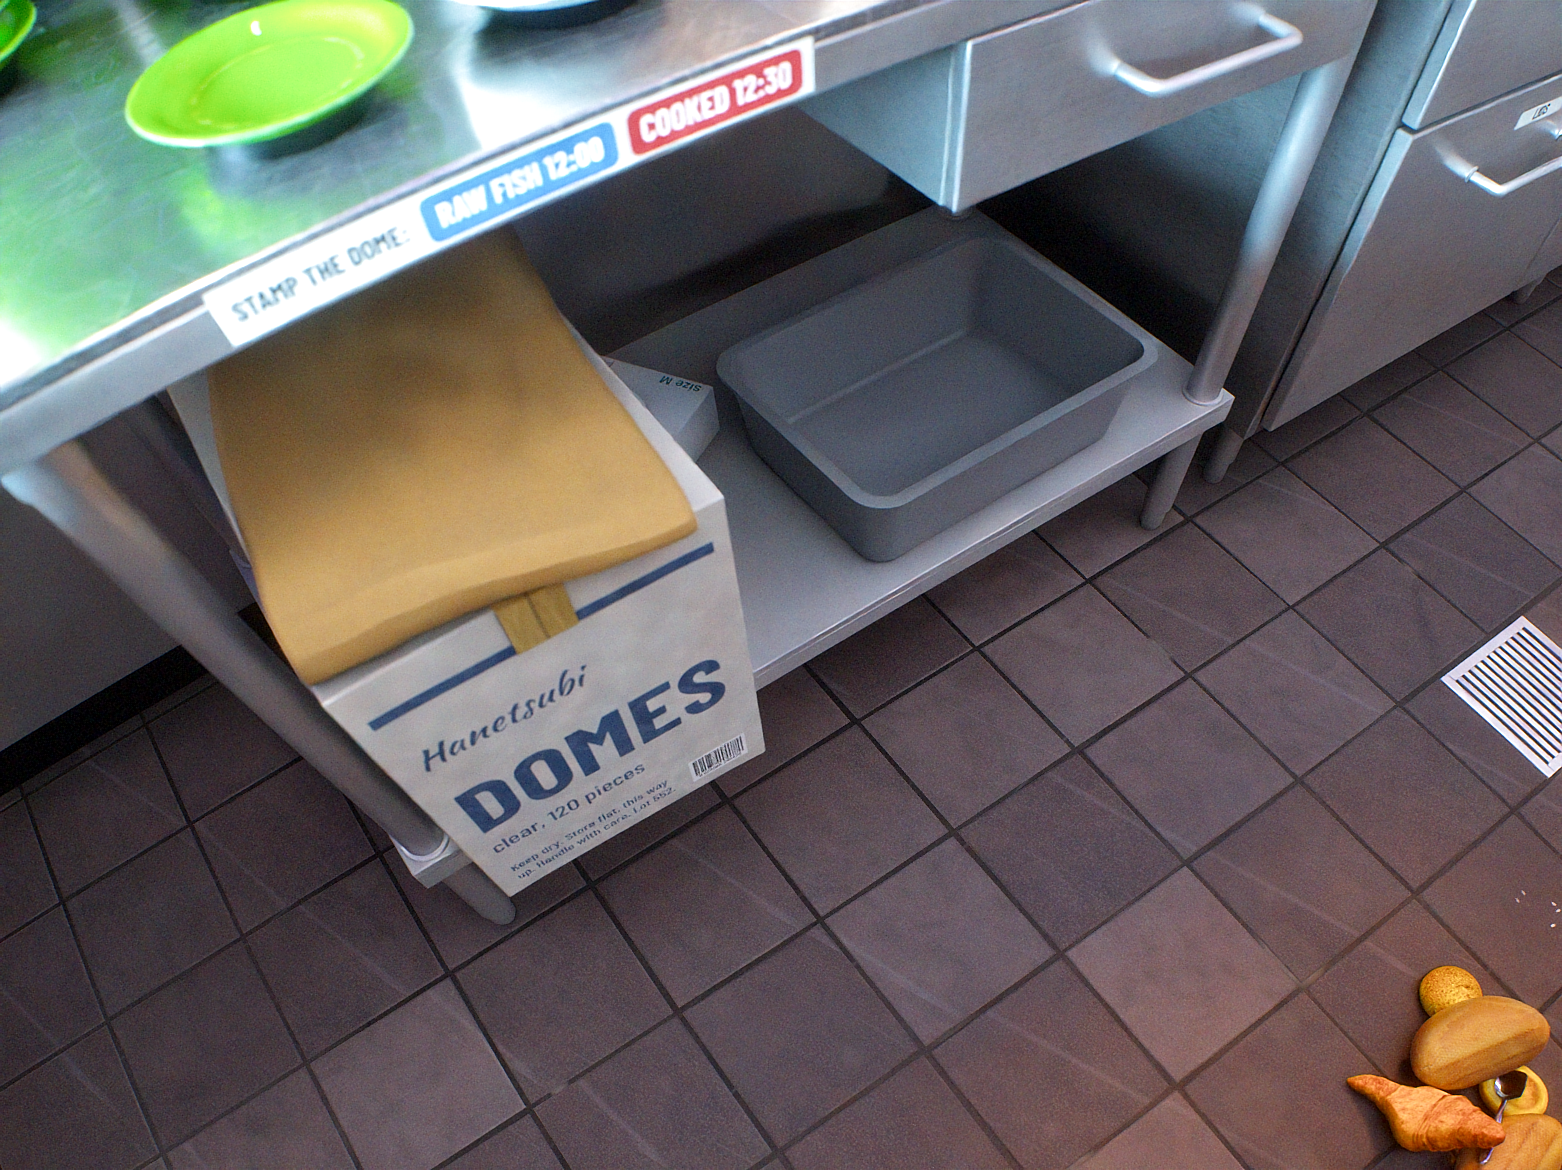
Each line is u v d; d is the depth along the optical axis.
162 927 1.239
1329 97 0.821
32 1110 1.145
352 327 0.691
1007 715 1.312
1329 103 0.827
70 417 0.420
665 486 0.612
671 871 1.241
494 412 0.643
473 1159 1.107
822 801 1.272
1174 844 1.226
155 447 0.956
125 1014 1.192
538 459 0.617
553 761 0.805
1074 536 1.429
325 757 0.773
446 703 0.671
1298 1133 1.078
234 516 0.672
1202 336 1.250
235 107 0.440
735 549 1.118
